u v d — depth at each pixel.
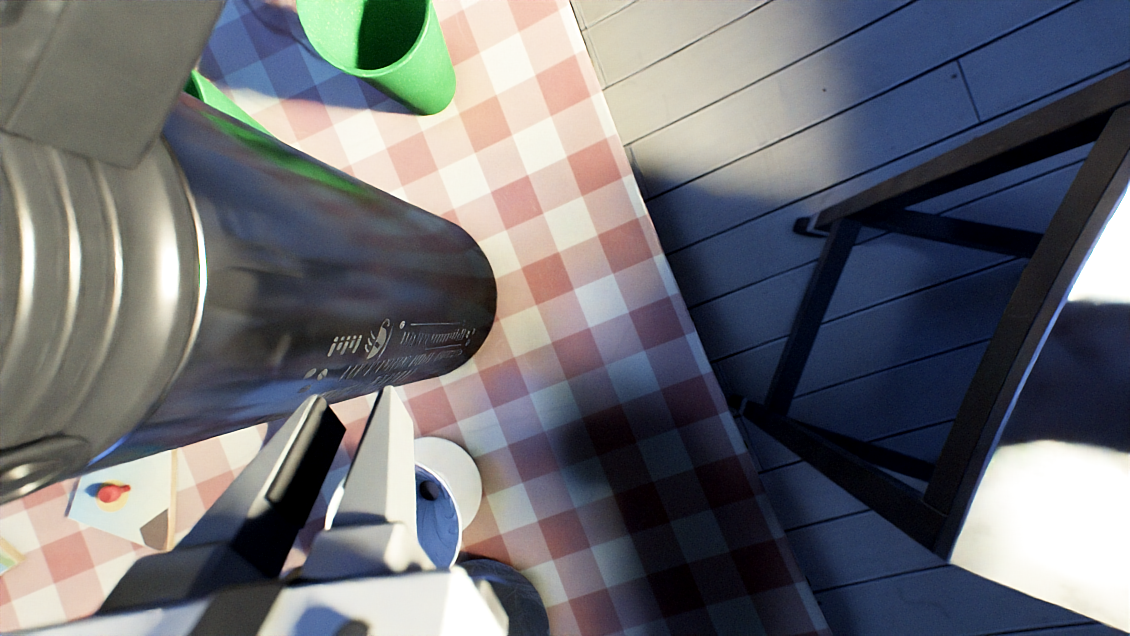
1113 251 0.427
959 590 1.078
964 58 1.033
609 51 1.117
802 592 0.392
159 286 0.115
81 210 0.102
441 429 0.426
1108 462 0.434
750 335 1.104
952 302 1.052
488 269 0.386
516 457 0.418
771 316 1.096
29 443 0.106
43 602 0.480
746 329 1.104
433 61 0.339
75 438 0.110
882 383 1.074
